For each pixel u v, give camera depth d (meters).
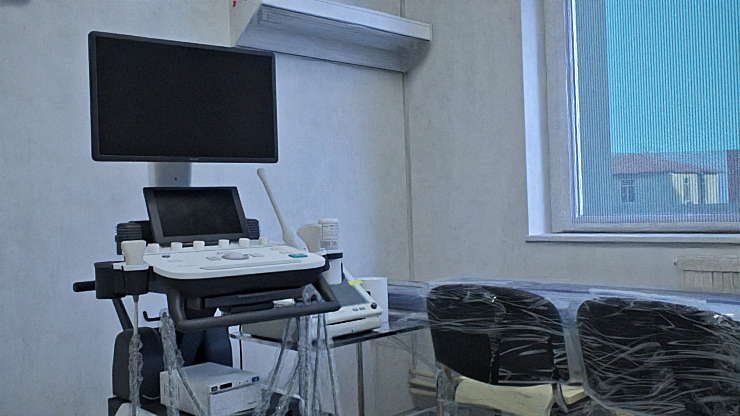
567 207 3.250
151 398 1.849
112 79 1.743
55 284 2.452
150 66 1.801
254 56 1.982
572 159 3.244
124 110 1.758
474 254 3.432
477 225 3.416
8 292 2.345
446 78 3.536
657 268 2.783
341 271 1.968
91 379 2.530
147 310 2.686
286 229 1.931
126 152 1.759
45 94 2.447
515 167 3.252
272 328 2.208
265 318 1.592
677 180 2.874
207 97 1.894
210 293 1.568
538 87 3.297
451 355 2.315
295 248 1.898
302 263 1.697
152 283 1.632
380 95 3.601
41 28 2.444
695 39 2.811
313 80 3.294
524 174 3.218
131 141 1.767
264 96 1.998
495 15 3.315
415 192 3.703
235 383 1.729
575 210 3.239
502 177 3.305
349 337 2.219
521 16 3.215
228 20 2.977
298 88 3.230
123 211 2.631
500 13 3.295
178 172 1.974
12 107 2.371
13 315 2.354
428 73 3.622
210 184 2.894
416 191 3.698
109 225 2.592
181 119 1.848
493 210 3.346
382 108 3.609
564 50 3.245
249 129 1.967
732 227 2.737
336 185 3.375
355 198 3.459
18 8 2.393
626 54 3.019
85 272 2.526
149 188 1.853
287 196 3.168
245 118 1.960
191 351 1.960
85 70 2.547
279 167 3.141
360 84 3.505
